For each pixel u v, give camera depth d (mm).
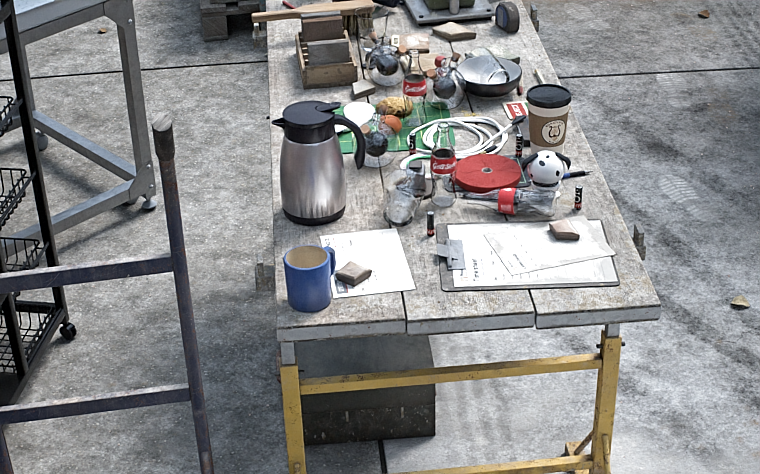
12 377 3319
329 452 3203
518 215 2608
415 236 2557
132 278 3869
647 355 3477
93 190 4312
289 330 2330
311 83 3105
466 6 3432
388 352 3201
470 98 3045
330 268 2412
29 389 3443
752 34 5191
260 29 5362
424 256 2497
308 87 3109
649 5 5458
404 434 3229
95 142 4593
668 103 4699
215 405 3368
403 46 3042
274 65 3231
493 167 2733
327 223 2603
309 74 3092
